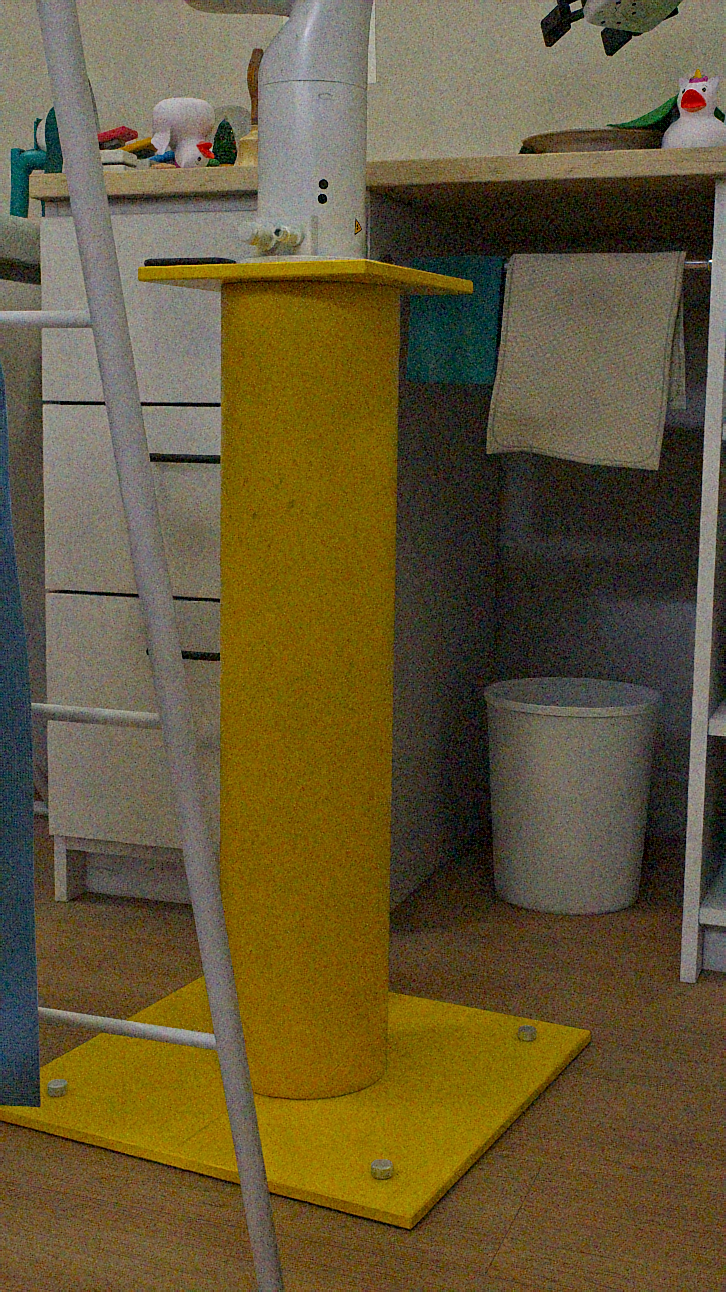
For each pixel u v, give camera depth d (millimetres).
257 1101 1429
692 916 1770
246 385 1362
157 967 1807
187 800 786
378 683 1414
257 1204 905
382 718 1425
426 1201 1254
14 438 2690
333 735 1390
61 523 1950
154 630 745
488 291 1788
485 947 1890
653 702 2004
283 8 1362
